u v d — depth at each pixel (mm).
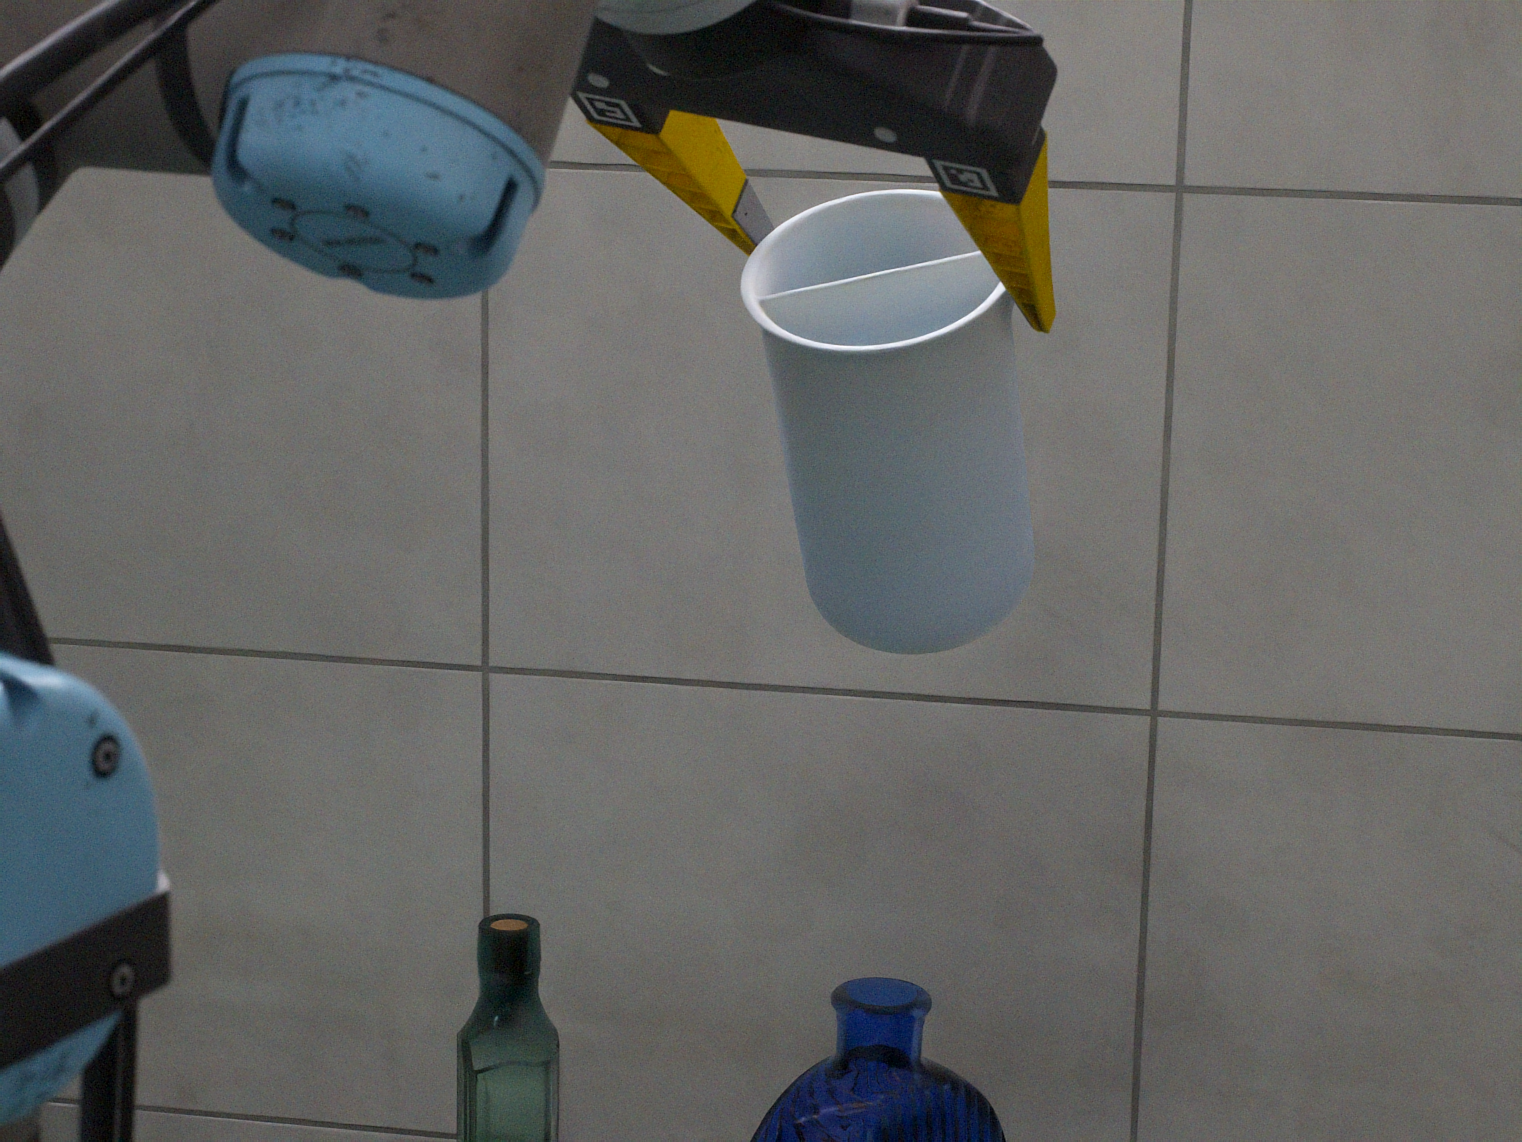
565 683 1194
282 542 1201
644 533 1175
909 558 916
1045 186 830
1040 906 1181
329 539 1198
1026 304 884
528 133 615
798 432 903
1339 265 1108
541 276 1160
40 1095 503
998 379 895
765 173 1137
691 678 1185
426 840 1218
